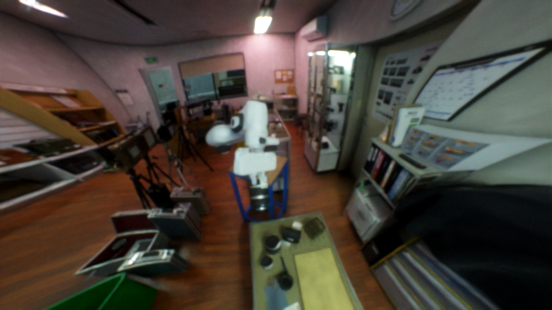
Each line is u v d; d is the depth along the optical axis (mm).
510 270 582
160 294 1165
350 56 1600
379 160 1094
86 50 3139
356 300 504
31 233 1843
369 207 1231
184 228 1420
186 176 2622
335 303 490
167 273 1265
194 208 1728
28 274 1493
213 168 2795
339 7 1638
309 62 2003
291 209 1962
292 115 4501
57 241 1697
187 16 1832
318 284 542
